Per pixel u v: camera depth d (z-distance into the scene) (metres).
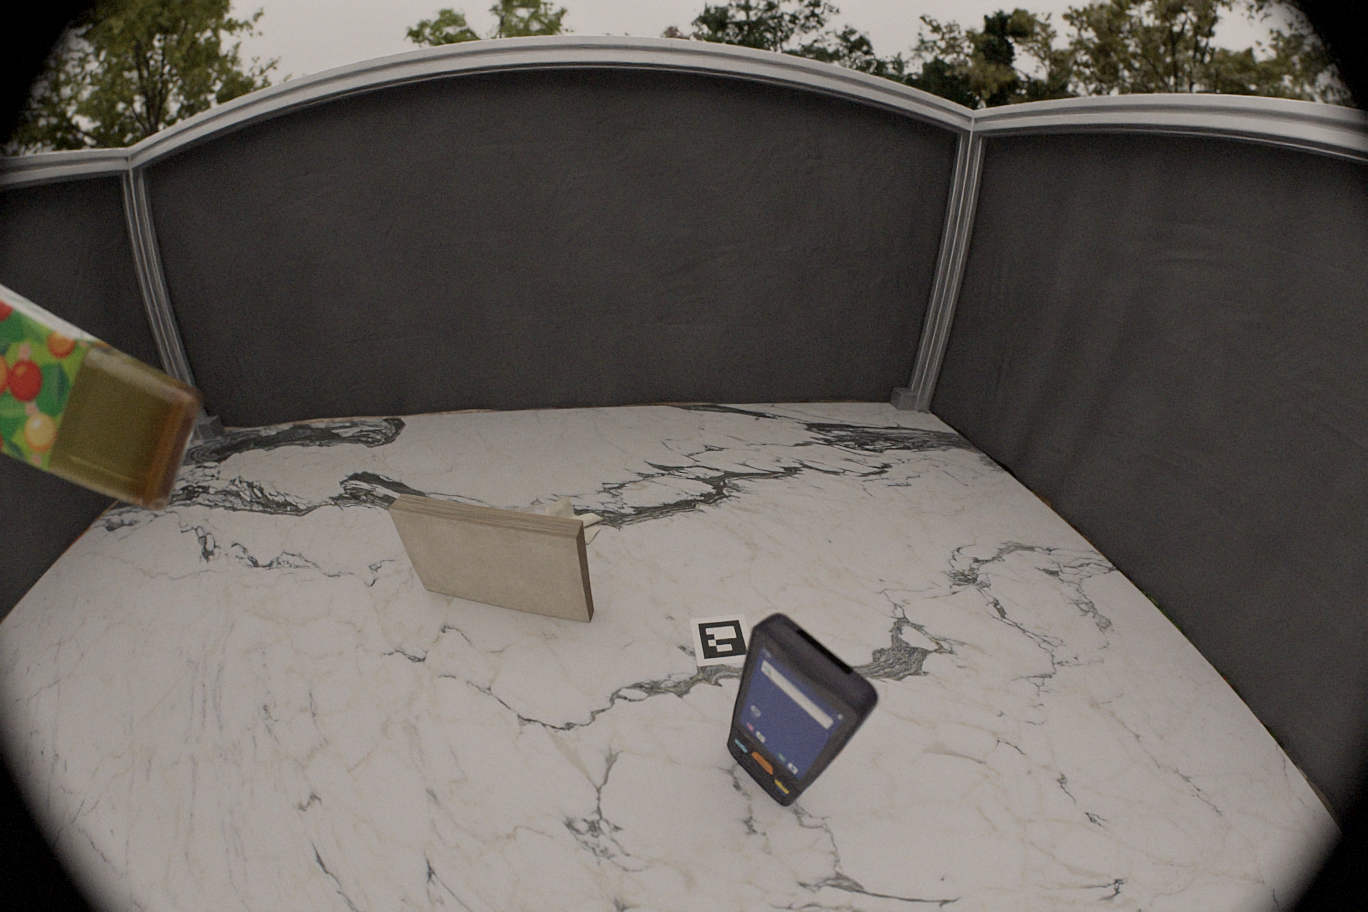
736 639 0.358
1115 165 0.363
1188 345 0.321
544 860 0.194
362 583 0.368
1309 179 0.132
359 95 0.430
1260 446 0.240
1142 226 0.351
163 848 0.105
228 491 0.459
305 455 0.563
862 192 0.639
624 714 0.292
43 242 0.193
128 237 0.362
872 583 0.419
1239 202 0.219
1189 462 0.329
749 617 0.380
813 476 0.594
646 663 0.333
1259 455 0.242
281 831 0.159
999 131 0.507
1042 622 0.360
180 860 0.106
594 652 0.339
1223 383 0.281
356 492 0.496
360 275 0.565
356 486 0.507
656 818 0.226
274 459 0.545
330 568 0.377
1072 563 0.435
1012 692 0.296
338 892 0.142
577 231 0.606
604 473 0.575
